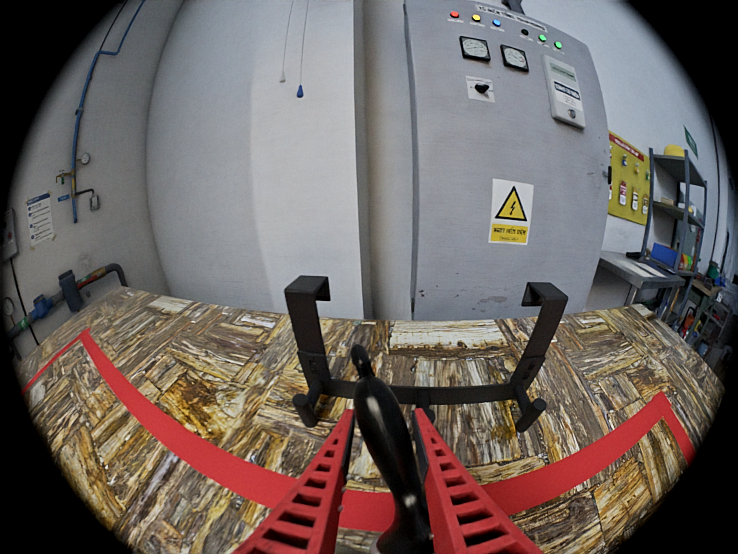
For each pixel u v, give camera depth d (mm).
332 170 587
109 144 466
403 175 792
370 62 603
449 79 413
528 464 99
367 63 606
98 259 587
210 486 78
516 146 460
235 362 241
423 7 291
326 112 516
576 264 555
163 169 876
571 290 594
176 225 1025
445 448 60
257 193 639
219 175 869
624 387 115
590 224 490
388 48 562
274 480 106
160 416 124
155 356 212
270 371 235
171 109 699
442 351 268
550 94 345
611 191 580
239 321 337
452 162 516
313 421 164
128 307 335
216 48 533
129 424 88
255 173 612
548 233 539
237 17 429
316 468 51
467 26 306
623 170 517
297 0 297
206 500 63
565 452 92
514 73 356
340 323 341
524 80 358
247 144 796
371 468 127
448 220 580
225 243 1018
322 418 178
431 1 271
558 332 262
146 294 418
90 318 235
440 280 654
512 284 624
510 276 615
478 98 423
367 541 62
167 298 404
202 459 101
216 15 378
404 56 574
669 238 502
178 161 849
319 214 645
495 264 608
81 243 427
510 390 170
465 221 574
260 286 1090
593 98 292
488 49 326
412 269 837
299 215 653
